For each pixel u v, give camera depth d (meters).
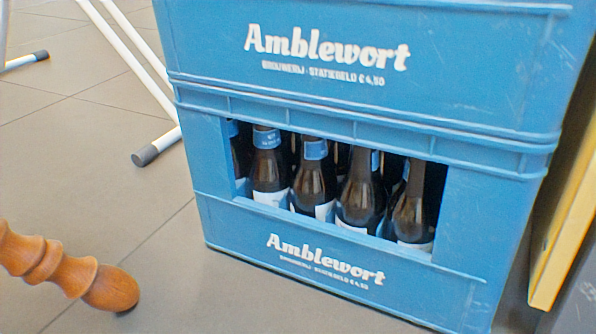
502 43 0.294
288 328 0.496
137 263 0.594
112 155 0.849
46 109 1.051
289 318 0.508
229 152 0.496
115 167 0.811
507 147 0.329
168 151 0.856
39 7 2.090
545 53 0.286
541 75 0.294
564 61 0.284
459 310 0.445
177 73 0.454
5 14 1.118
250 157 0.595
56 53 1.443
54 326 0.510
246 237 0.553
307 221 0.489
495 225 0.372
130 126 0.957
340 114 0.385
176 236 0.639
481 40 0.300
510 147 0.328
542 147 0.320
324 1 0.338
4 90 1.167
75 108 1.051
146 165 0.813
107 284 0.480
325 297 0.533
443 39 0.311
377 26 0.329
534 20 0.279
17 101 1.099
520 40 0.289
